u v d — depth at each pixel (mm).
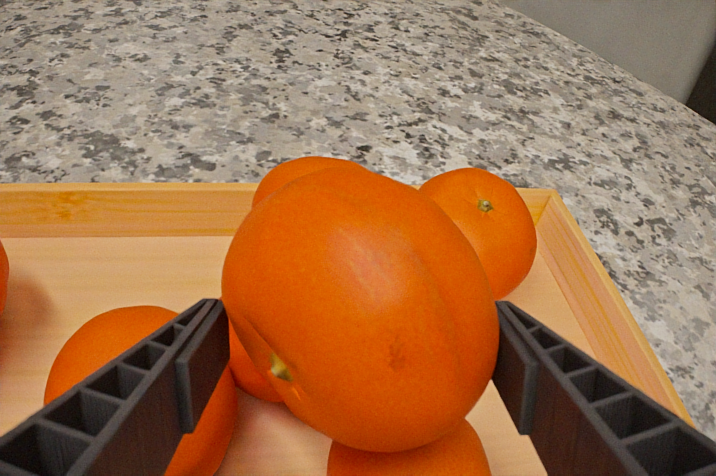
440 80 396
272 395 167
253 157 299
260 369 114
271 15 428
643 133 399
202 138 304
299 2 454
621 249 298
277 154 305
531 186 324
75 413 75
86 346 149
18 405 172
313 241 94
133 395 75
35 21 372
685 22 819
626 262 291
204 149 298
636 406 76
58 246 222
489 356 100
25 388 177
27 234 221
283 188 106
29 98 306
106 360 147
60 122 295
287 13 435
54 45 352
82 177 267
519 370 95
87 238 228
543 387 88
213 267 229
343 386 93
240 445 179
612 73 467
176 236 237
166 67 351
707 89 965
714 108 1132
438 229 97
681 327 264
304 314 93
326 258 93
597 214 317
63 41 357
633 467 59
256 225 103
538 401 91
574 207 317
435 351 92
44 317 198
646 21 862
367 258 92
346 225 94
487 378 102
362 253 92
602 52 936
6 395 174
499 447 193
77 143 285
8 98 303
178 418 92
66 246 223
